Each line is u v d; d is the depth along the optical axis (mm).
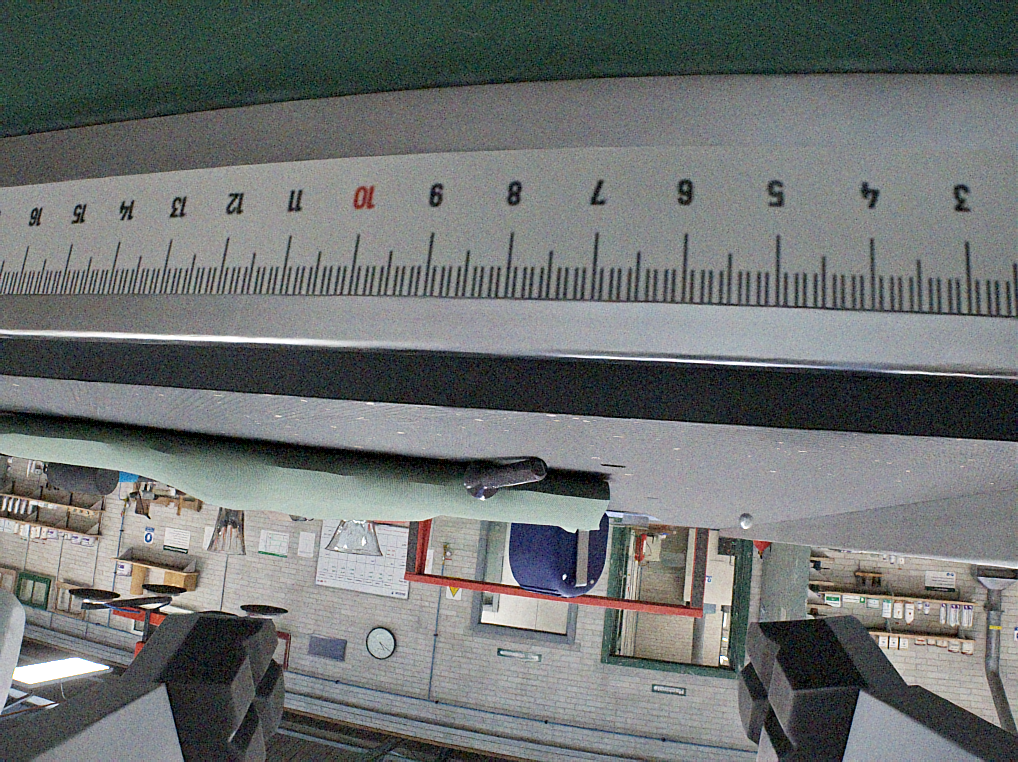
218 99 108
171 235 99
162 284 98
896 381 74
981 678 6494
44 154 111
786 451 98
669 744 7151
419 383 89
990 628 6433
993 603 6476
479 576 8021
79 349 105
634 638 12349
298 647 8432
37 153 112
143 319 98
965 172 72
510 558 514
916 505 175
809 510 270
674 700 7235
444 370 88
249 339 92
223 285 95
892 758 76
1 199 111
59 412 188
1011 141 72
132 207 102
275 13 109
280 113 99
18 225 109
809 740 82
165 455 194
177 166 102
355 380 91
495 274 84
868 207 75
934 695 77
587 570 526
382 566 8344
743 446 97
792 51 85
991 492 128
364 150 93
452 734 7752
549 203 84
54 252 105
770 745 86
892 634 6615
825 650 87
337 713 8141
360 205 91
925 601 6594
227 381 96
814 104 79
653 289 79
